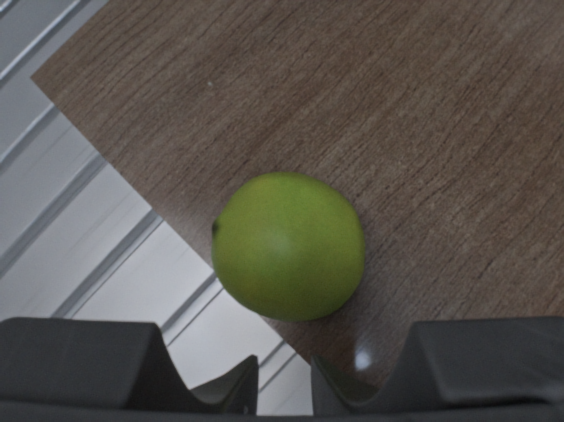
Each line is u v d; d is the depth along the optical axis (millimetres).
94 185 260
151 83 268
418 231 233
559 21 251
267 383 227
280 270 171
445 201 235
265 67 262
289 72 260
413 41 257
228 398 91
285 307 180
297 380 225
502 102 243
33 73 280
